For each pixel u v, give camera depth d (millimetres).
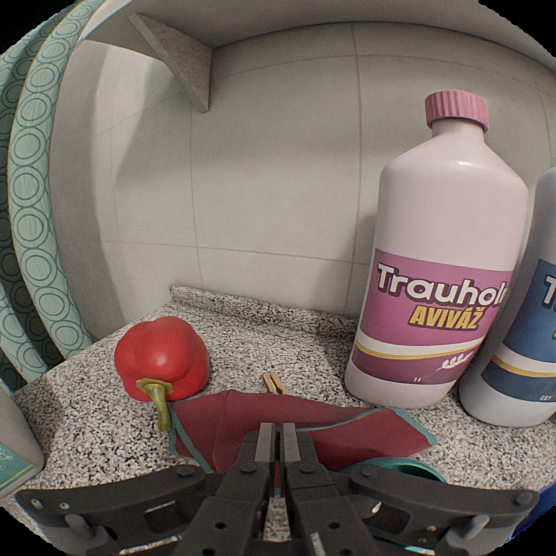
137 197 308
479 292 97
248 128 205
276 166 214
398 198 101
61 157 373
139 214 320
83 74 241
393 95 139
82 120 295
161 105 225
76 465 80
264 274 274
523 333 92
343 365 209
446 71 103
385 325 128
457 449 100
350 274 232
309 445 74
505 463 70
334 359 218
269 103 184
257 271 276
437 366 122
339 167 192
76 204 402
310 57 143
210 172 244
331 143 184
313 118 178
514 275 158
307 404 147
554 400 72
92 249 434
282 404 148
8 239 184
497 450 84
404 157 94
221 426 133
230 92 190
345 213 209
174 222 297
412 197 95
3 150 126
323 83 156
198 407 148
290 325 270
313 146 191
